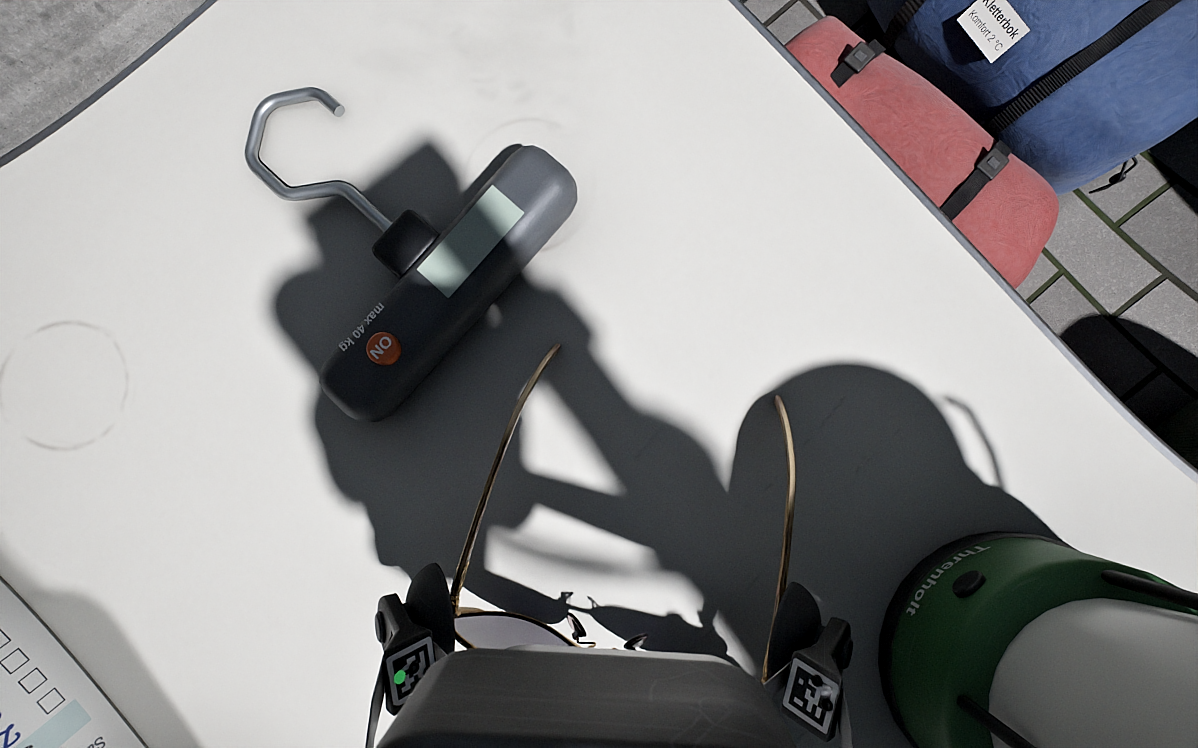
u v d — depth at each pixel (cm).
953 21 85.2
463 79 31.8
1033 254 76.8
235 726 30.3
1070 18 78.3
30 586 31.3
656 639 29.5
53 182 32.6
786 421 27.9
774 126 30.9
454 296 27.9
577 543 30.0
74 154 32.7
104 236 32.3
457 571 26.3
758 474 29.8
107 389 31.8
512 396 30.7
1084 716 18.4
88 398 31.8
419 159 31.7
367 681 30.1
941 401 29.6
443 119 31.8
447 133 31.7
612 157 31.2
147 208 32.3
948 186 75.8
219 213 32.1
